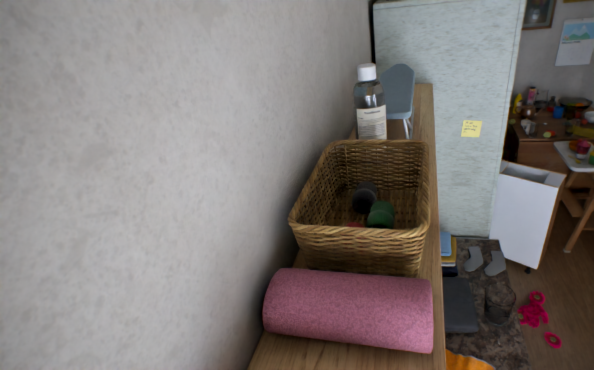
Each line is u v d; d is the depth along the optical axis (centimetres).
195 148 34.1
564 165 301.1
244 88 43.1
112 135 24.9
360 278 45.8
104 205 24.4
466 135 152.2
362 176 75.2
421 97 126.1
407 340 40.7
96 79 23.6
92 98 23.4
